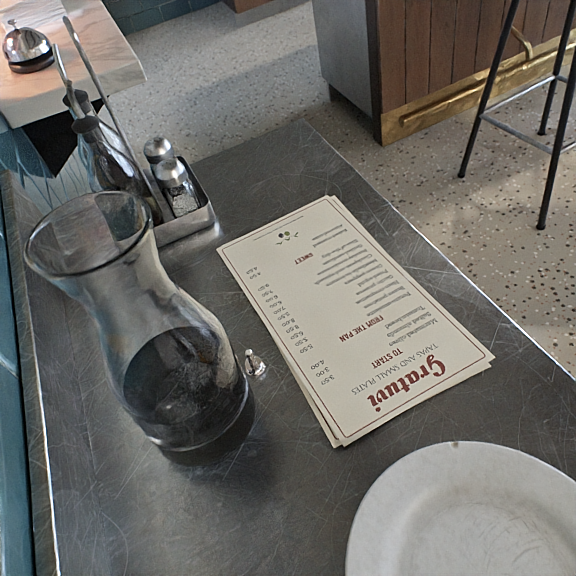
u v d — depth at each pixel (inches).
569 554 13.66
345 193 26.87
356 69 85.42
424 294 21.51
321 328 21.28
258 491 17.49
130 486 18.43
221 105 107.85
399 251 23.51
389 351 19.99
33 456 15.83
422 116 79.18
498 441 17.22
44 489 15.06
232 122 102.70
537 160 79.28
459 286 21.62
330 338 20.87
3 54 37.34
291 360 20.50
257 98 107.13
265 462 18.09
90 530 16.43
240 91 110.31
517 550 13.87
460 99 80.23
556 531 14.00
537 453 16.79
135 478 18.59
